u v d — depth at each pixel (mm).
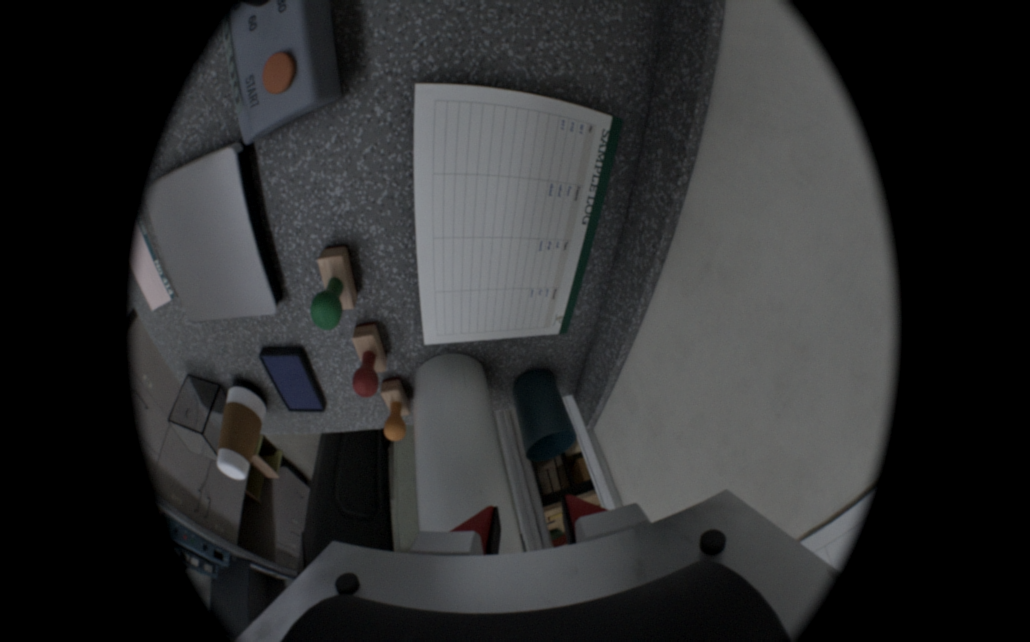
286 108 96
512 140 181
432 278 232
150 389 462
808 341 102
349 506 1226
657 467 263
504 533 198
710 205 173
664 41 150
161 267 118
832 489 72
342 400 313
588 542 51
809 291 99
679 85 153
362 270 224
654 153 203
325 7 87
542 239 238
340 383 295
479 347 320
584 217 235
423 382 293
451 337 278
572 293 286
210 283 149
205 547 599
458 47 143
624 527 59
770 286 130
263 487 1488
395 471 1250
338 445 1390
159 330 147
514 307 277
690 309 211
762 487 131
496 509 100
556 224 233
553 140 187
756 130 114
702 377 201
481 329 283
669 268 232
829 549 60
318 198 174
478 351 324
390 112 157
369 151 169
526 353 348
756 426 143
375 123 158
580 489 1594
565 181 210
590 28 148
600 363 347
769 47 78
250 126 91
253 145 125
